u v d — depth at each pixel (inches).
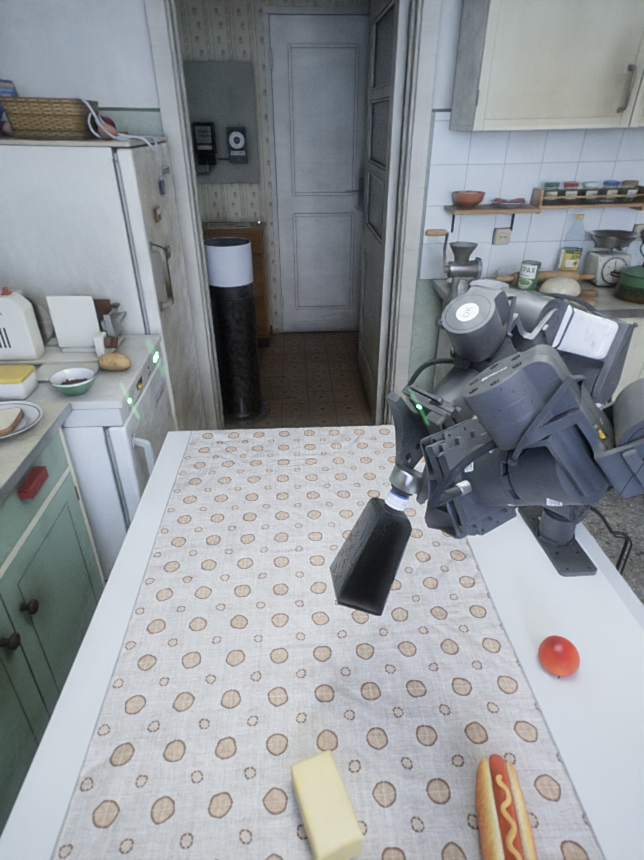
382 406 113.76
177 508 45.16
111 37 76.53
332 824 23.86
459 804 25.84
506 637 33.93
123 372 61.03
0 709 42.96
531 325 24.29
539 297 24.55
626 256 88.72
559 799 26.10
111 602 36.48
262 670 31.89
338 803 24.54
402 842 24.53
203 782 26.67
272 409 124.73
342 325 169.70
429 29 77.60
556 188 89.25
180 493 46.98
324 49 134.31
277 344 161.32
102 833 24.93
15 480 43.11
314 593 37.00
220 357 112.80
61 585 53.64
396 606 36.01
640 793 26.44
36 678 48.54
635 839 24.84
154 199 72.36
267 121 141.00
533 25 67.98
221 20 130.46
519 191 89.12
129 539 41.91
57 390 54.78
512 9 67.07
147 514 44.55
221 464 50.94
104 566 65.79
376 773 26.98
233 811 25.59
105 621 35.11
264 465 50.77
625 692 30.89
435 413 22.68
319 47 134.06
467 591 37.18
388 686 30.99
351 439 54.92
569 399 14.78
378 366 109.15
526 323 24.45
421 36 77.94
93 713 29.79
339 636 33.94
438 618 35.17
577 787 26.60
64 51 77.06
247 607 35.96
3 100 61.65
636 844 24.68
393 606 36.01
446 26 77.98
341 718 29.37
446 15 77.37
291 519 43.86
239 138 139.98
